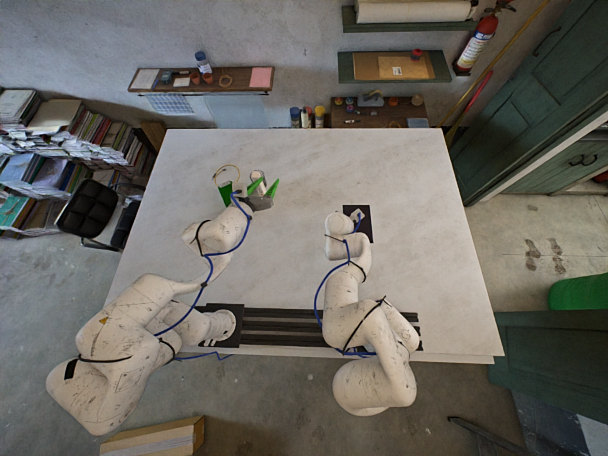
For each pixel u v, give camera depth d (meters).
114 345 0.389
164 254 1.165
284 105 1.898
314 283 1.084
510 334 1.550
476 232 2.089
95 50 1.540
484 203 2.204
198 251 0.552
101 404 0.385
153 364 0.435
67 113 1.810
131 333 0.411
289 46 1.483
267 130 1.483
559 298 1.758
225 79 1.562
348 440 1.532
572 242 2.024
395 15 1.133
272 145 1.431
